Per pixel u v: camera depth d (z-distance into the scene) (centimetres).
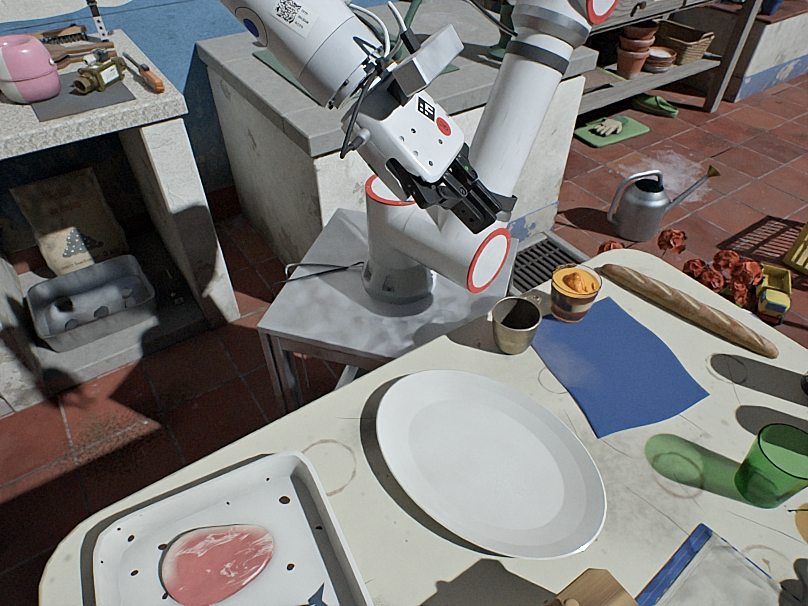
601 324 91.4
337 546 62.6
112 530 62.4
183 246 162.0
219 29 190.4
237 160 208.7
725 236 225.5
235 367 175.5
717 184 254.8
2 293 162.3
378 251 97.4
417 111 51.0
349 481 70.9
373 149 49.7
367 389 81.7
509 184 83.3
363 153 50.6
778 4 289.6
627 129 291.1
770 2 289.4
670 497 69.2
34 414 162.5
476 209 53.7
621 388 81.7
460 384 80.4
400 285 100.2
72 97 134.1
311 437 75.7
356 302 102.8
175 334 180.5
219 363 176.6
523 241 217.6
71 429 158.6
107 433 157.5
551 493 69.0
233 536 64.1
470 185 54.8
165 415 162.2
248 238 225.4
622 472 71.7
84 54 153.5
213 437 156.6
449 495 68.8
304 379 171.8
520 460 72.4
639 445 74.7
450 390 80.1
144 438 156.4
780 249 219.0
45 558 132.1
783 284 194.0
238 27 193.5
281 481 70.5
